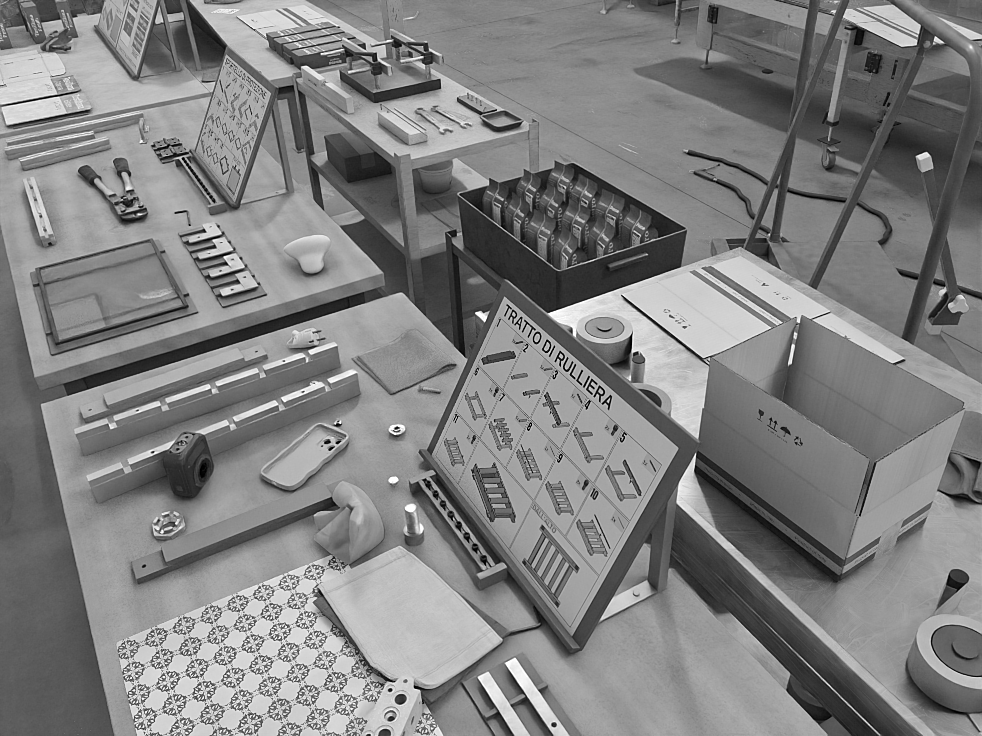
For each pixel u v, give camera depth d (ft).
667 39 20.773
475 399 4.503
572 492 3.865
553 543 3.916
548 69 19.290
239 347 5.777
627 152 15.294
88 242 7.128
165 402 5.320
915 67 6.515
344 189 9.596
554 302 6.513
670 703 3.532
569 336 4.015
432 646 3.750
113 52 11.707
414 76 9.428
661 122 16.395
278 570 4.192
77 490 4.712
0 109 9.972
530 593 3.928
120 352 5.803
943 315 8.804
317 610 3.984
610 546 3.649
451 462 4.594
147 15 10.607
